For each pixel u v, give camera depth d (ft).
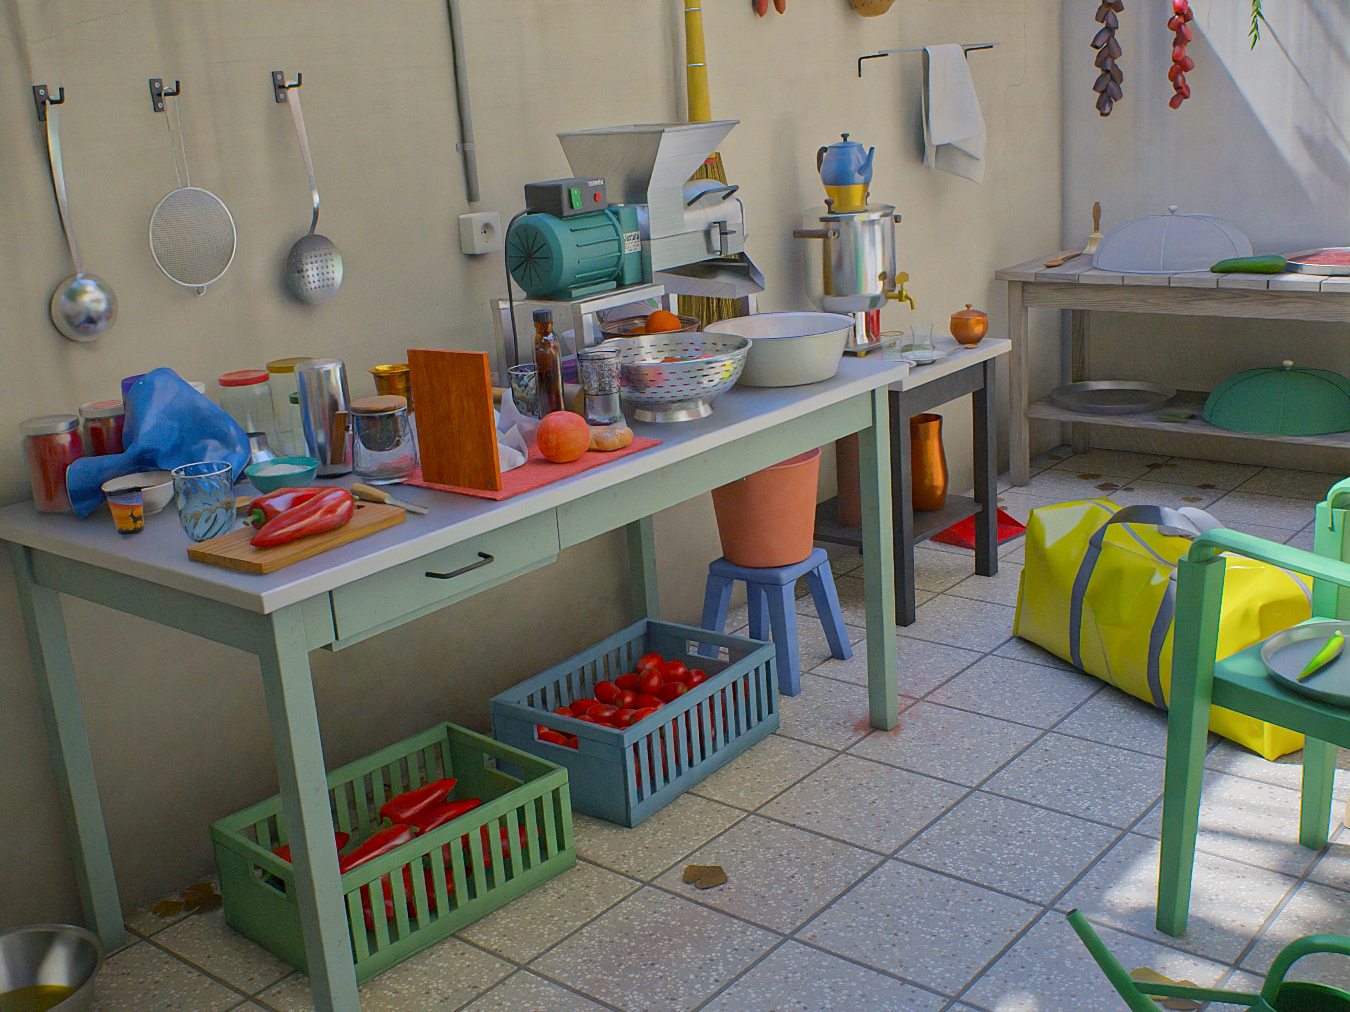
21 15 7.499
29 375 7.767
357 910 7.654
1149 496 14.935
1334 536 7.737
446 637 10.228
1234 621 9.340
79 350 7.957
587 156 9.492
